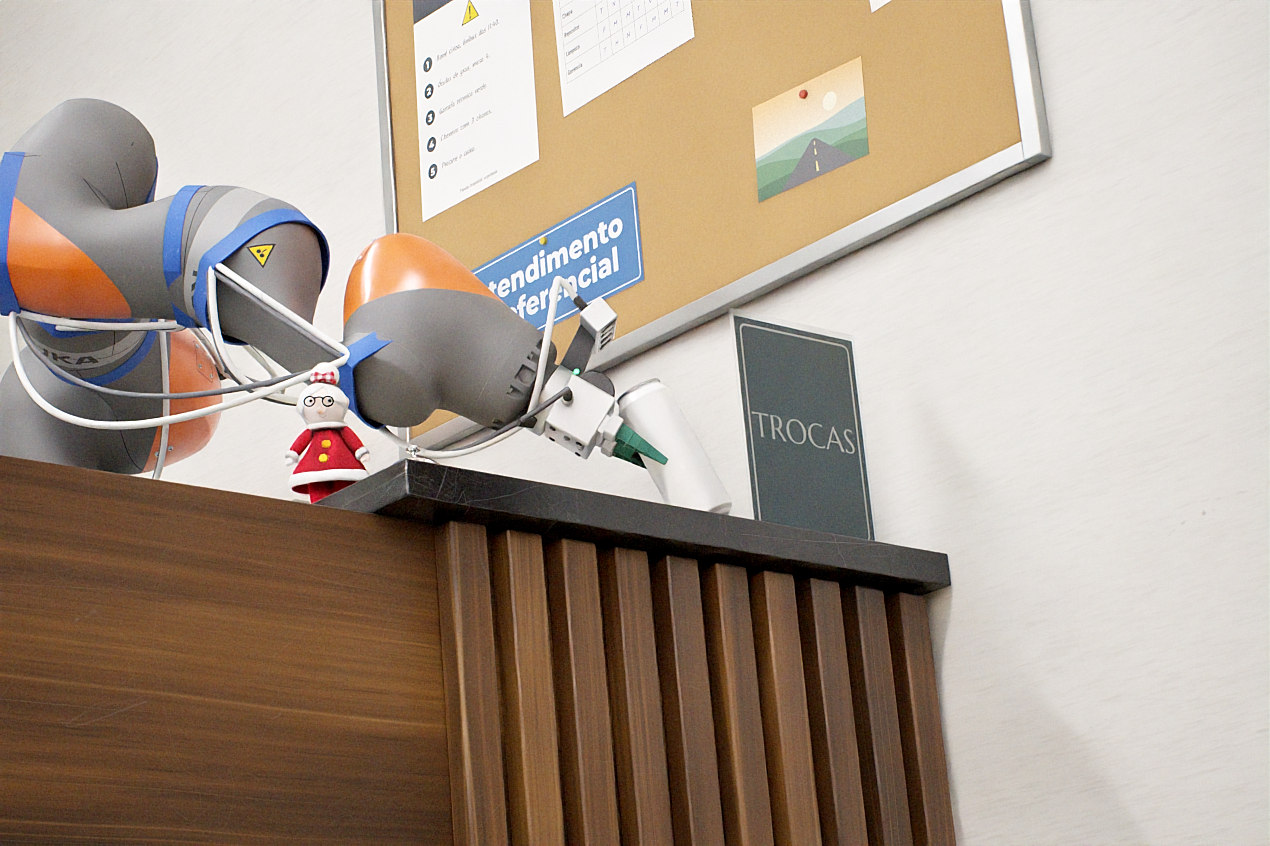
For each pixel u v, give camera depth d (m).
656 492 2.659
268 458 3.206
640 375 2.705
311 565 1.927
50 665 1.758
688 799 2.080
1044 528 2.271
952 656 2.329
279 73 3.318
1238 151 2.175
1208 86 2.208
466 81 2.989
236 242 2.405
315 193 3.214
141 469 2.901
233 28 3.419
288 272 2.407
